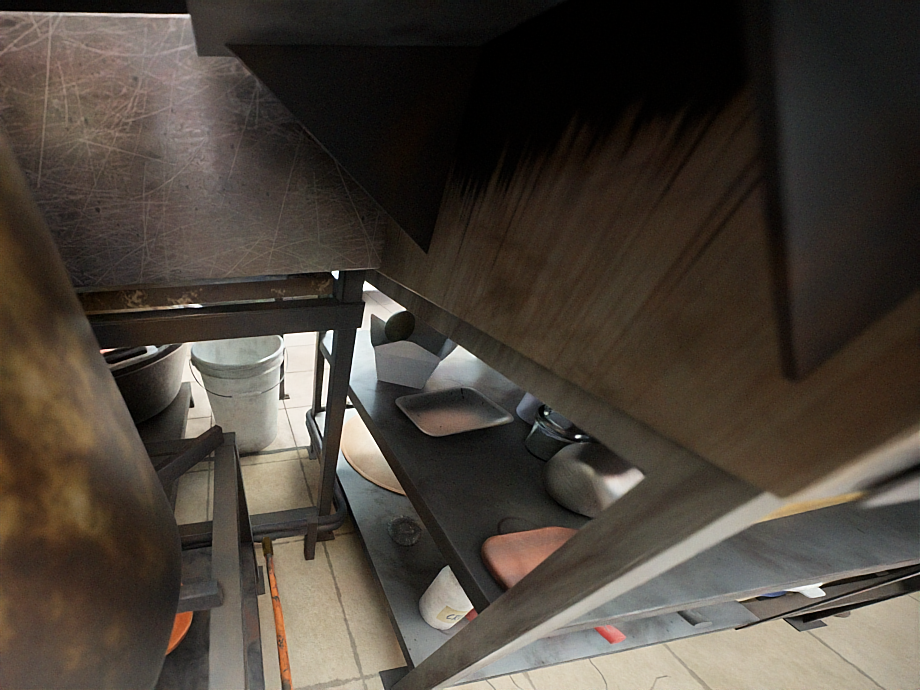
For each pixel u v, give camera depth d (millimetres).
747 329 119
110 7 276
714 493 140
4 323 91
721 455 130
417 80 225
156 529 201
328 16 172
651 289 145
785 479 115
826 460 106
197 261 336
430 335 632
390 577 588
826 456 106
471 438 483
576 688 584
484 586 310
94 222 301
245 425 1015
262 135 278
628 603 294
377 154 249
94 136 263
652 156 139
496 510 379
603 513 186
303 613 697
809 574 310
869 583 558
